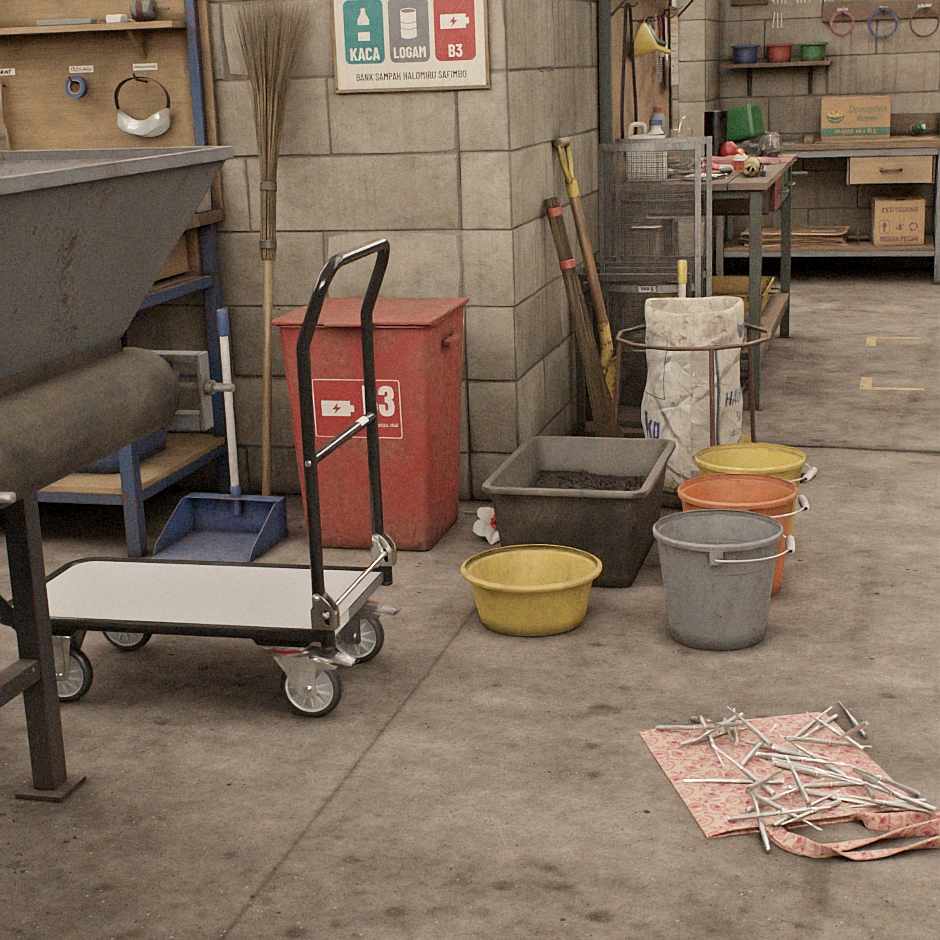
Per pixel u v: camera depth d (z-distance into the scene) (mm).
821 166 9039
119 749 2958
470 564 3590
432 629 3529
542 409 4764
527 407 4572
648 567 3905
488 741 2932
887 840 2511
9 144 4590
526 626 3445
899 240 8521
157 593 3239
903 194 8963
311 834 2600
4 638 3573
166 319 4666
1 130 4575
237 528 4324
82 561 3467
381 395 3991
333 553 4113
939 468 4730
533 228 4581
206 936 2304
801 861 2455
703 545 3252
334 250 4478
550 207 4663
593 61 5377
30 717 2748
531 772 2797
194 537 4288
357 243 4455
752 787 2609
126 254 2321
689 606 3326
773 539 3286
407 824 2622
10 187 1871
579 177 5206
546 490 3693
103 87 4509
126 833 2627
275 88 4308
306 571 3346
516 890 2400
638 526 3723
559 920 2311
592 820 2612
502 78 4234
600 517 3700
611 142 5510
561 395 5037
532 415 4637
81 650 3170
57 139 4585
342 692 3189
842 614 3529
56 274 2133
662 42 6025
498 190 4315
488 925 2305
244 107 4441
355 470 4072
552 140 4808
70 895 2435
